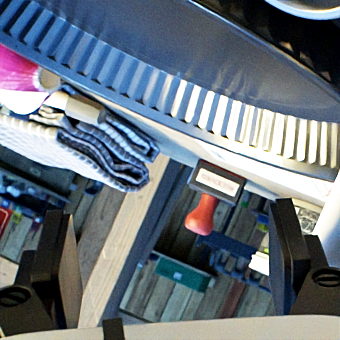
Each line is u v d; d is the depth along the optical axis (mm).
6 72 525
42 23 495
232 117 527
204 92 528
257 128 520
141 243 1108
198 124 538
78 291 244
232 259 5782
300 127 496
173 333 176
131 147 851
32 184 3840
